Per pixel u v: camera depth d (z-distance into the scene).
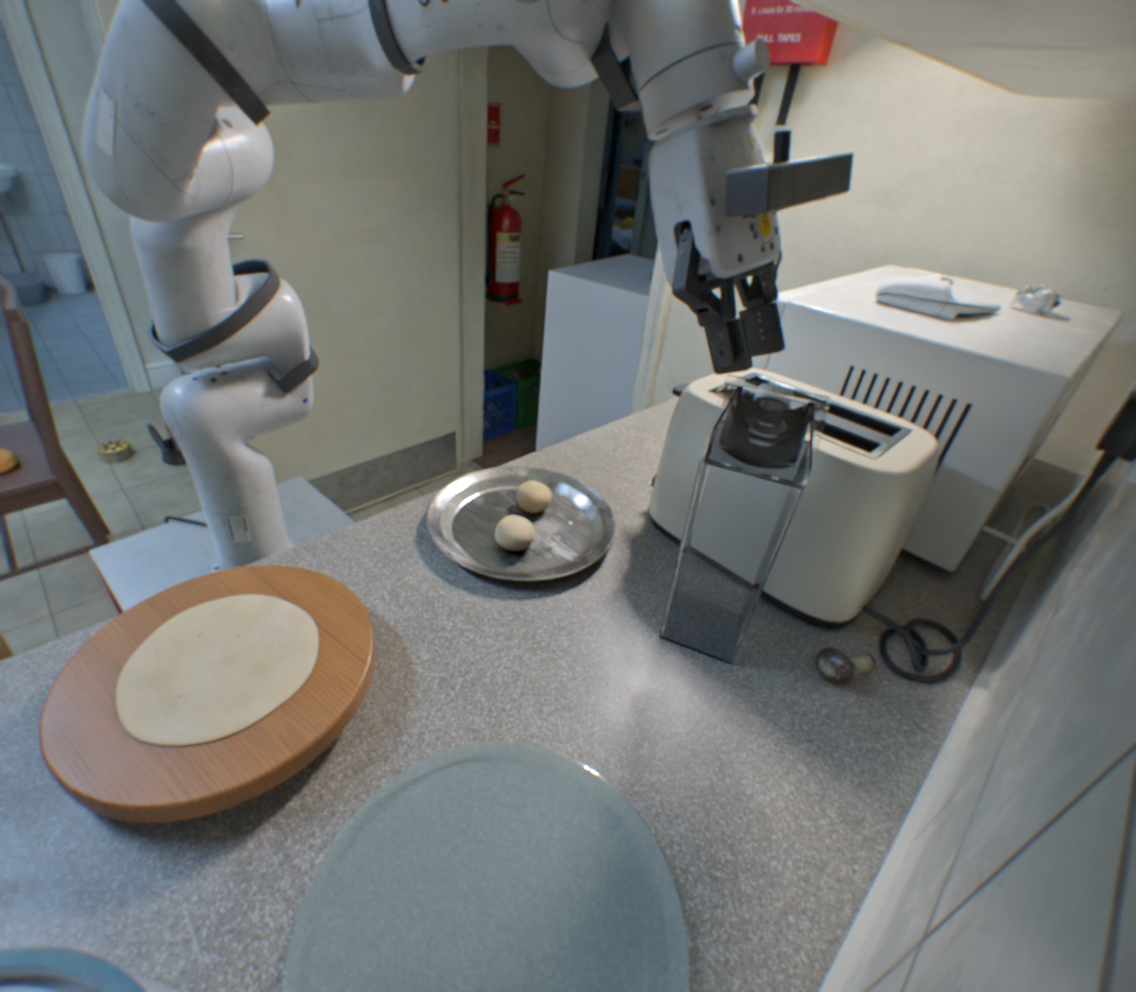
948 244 0.990
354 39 0.410
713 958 0.351
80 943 0.333
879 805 0.441
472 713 0.480
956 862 0.271
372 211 1.728
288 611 0.504
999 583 0.535
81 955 0.202
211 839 0.384
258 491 0.751
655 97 0.386
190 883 0.362
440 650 0.533
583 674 0.523
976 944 0.189
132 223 0.553
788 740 0.482
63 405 2.714
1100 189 0.839
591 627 0.573
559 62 0.392
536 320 2.928
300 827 0.395
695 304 0.407
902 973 0.245
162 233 0.549
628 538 0.701
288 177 1.531
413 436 2.225
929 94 0.944
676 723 0.488
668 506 0.680
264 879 0.367
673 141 0.383
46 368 3.037
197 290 0.586
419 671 0.512
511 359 2.946
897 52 0.956
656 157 0.394
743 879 0.389
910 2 0.362
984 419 0.598
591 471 0.829
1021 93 0.800
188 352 0.615
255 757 0.393
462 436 2.482
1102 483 0.648
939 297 0.682
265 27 0.419
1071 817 0.179
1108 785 0.169
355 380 1.940
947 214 0.978
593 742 0.467
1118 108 0.801
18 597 1.706
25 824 0.383
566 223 2.571
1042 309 0.741
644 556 0.674
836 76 1.029
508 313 2.795
